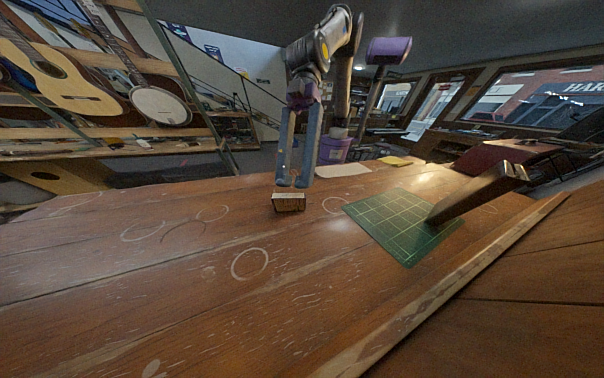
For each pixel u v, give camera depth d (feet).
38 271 0.669
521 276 0.484
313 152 0.991
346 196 1.396
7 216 3.565
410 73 10.761
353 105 15.279
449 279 0.589
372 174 1.899
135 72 2.717
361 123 3.634
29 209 3.819
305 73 0.936
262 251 0.832
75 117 5.709
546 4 3.490
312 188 1.485
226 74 7.578
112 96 2.899
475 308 0.434
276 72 10.690
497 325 0.340
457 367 0.287
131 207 1.072
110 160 6.726
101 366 0.453
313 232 0.979
